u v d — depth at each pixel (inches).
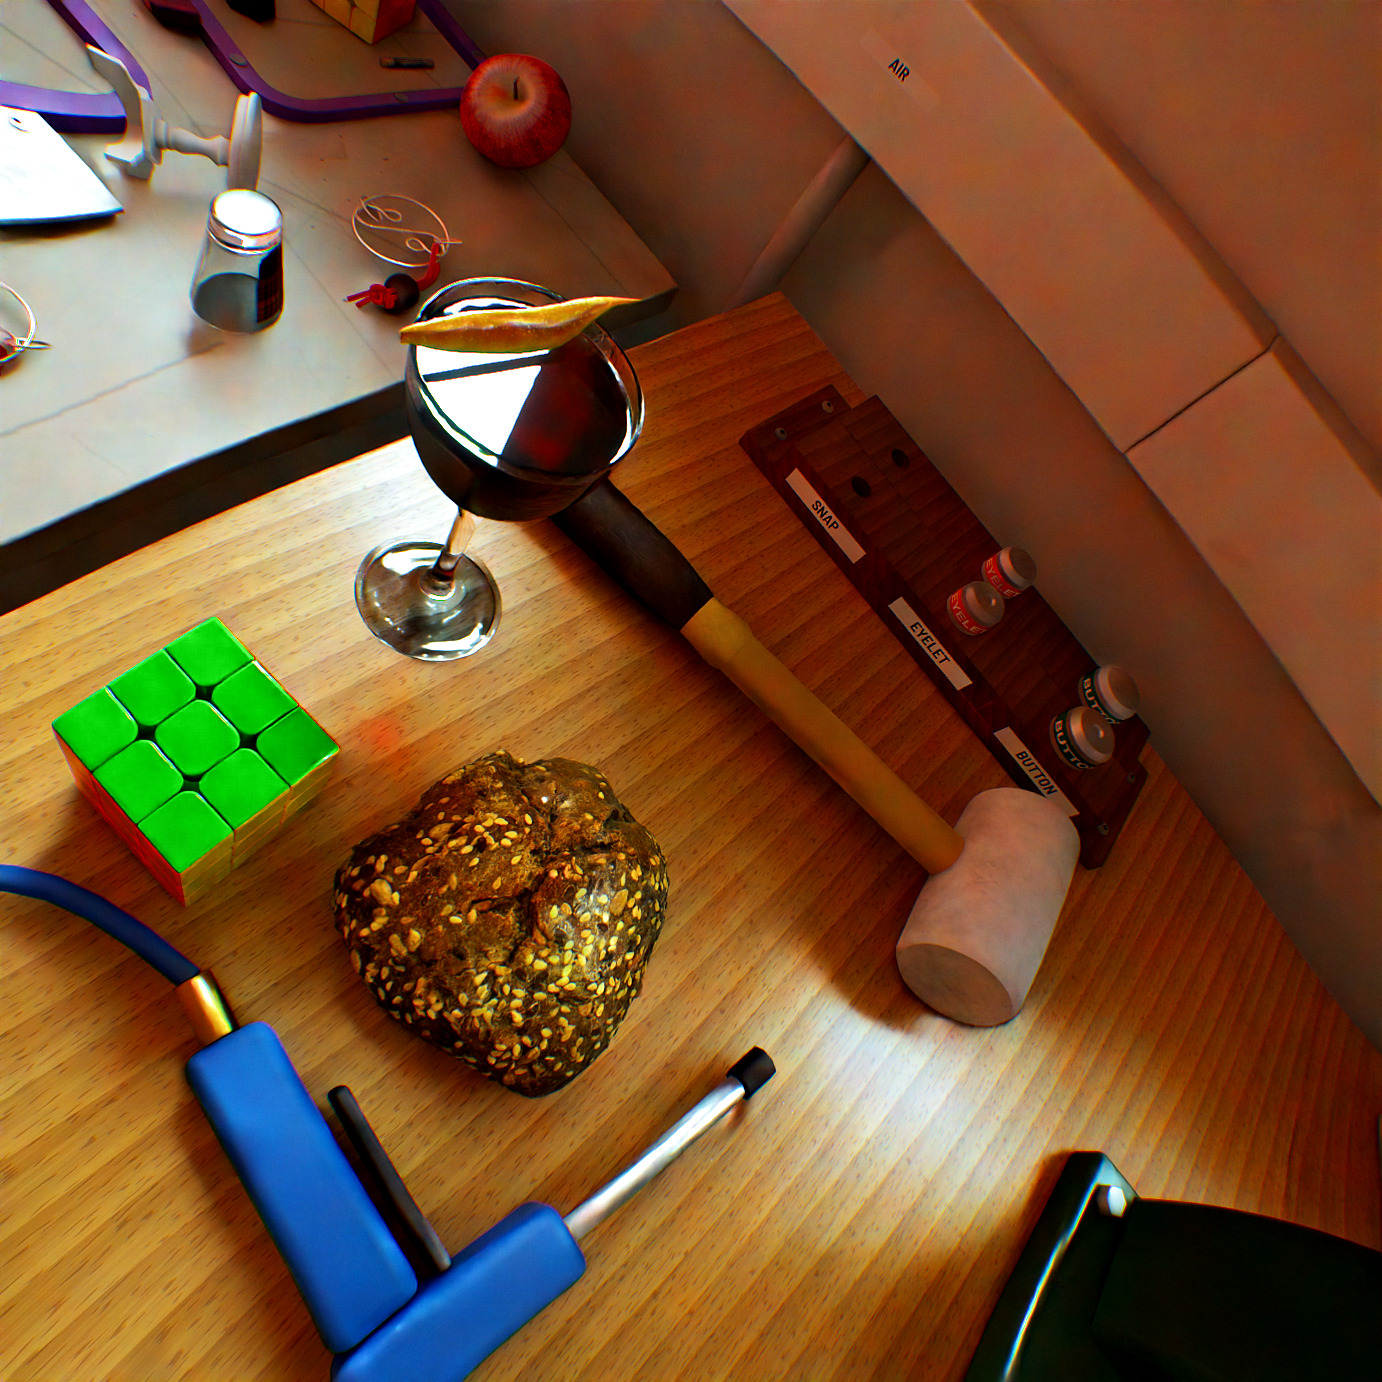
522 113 20.13
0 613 14.69
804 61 19.21
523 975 10.59
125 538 15.83
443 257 19.98
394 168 20.42
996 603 17.65
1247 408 17.12
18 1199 8.62
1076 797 17.65
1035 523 23.55
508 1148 11.04
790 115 22.03
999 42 16.49
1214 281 16.37
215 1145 9.49
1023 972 13.54
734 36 21.74
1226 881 20.91
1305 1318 11.43
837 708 16.95
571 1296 10.60
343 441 18.71
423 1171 10.46
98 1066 9.25
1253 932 20.68
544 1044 10.67
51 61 17.05
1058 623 19.65
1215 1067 18.08
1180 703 23.42
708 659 15.03
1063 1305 12.93
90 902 9.44
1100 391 18.97
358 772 12.08
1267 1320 11.60
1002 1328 12.69
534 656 14.15
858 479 18.39
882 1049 14.31
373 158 20.23
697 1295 11.32
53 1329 8.48
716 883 14.07
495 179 21.95
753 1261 11.88
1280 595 18.53
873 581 18.16
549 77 20.24
